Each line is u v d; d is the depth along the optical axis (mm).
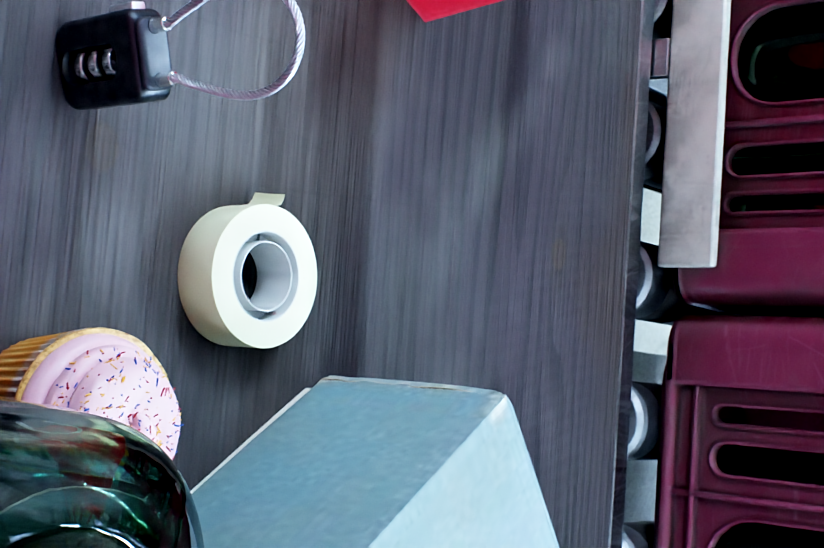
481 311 601
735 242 711
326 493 417
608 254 699
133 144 435
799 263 685
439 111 574
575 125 670
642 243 753
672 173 729
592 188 684
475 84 596
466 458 422
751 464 798
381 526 389
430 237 569
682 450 728
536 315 640
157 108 443
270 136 488
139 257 437
